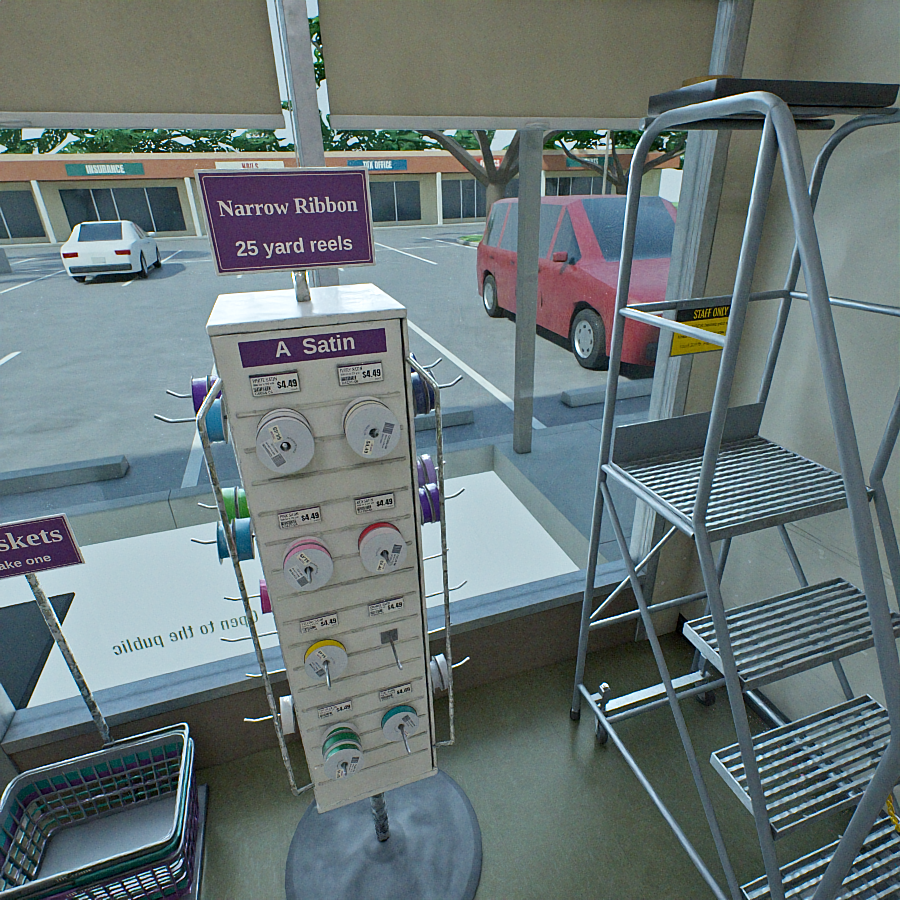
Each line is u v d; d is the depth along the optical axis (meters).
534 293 3.318
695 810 1.580
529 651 2.011
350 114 1.149
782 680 1.732
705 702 1.883
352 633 0.976
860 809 0.844
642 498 1.260
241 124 1.090
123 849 1.439
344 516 0.871
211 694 1.615
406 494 0.891
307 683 0.991
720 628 1.083
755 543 1.745
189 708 1.625
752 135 1.424
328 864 1.444
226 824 1.583
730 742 1.770
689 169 1.501
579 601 1.985
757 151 1.447
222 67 1.050
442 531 0.904
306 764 1.745
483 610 1.874
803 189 0.774
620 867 1.453
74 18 0.957
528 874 1.444
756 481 1.287
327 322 0.738
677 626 2.205
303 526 0.855
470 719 1.876
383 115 1.165
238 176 0.745
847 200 1.299
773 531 1.669
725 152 1.422
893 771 0.784
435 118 1.196
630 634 2.163
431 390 0.876
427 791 1.617
